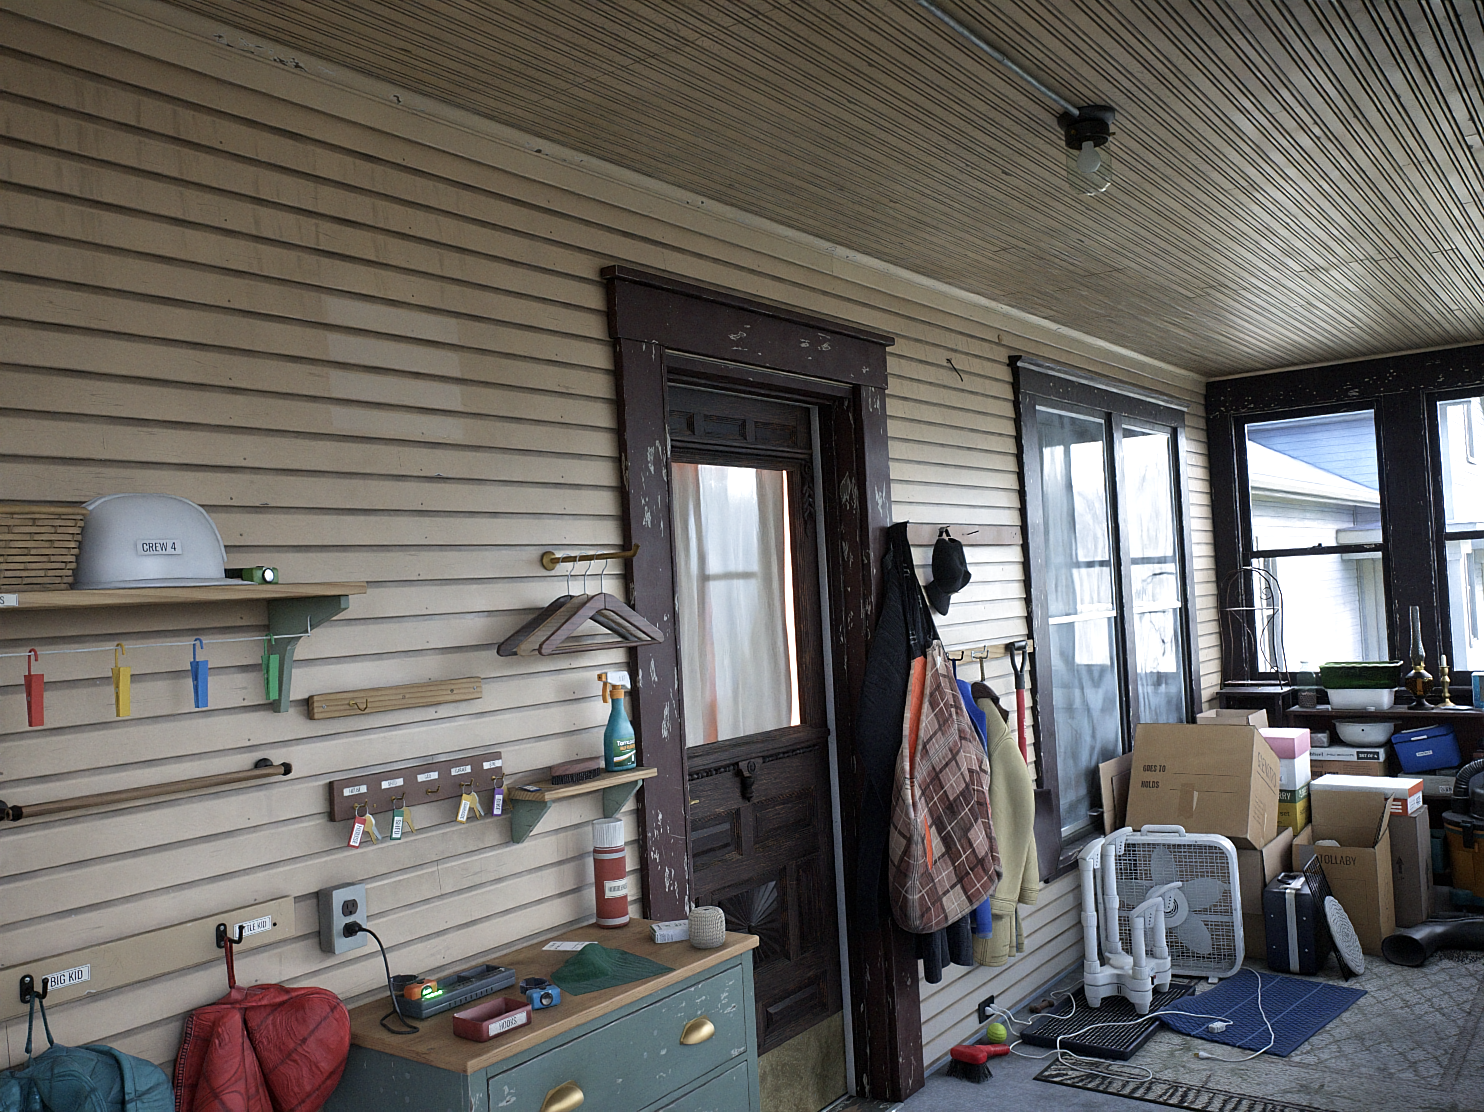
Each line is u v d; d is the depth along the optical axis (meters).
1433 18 2.451
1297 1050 4.074
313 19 2.206
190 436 2.142
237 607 2.191
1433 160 3.333
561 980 2.396
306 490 2.317
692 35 2.346
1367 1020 4.305
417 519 2.522
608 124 2.764
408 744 2.468
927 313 4.354
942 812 3.709
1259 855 5.027
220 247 2.206
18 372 1.923
